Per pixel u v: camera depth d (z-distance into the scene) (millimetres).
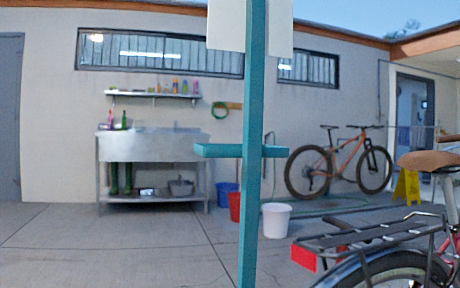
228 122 3630
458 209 3080
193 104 3418
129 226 2516
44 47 2944
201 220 2812
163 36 3339
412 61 4523
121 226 2498
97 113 3177
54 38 2970
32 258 1669
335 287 468
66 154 3099
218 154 863
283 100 3829
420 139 3568
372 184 4375
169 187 3222
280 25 896
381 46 4260
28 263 1593
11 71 2848
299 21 3705
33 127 2968
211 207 3294
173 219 2802
